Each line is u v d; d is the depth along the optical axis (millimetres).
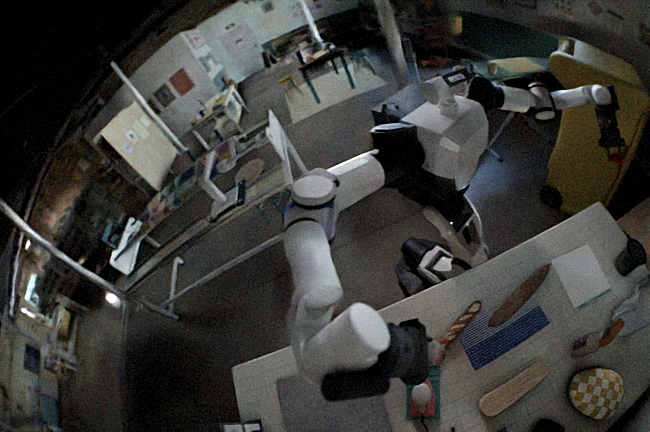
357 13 5809
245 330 2085
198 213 3248
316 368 304
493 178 2053
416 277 1677
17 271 4822
